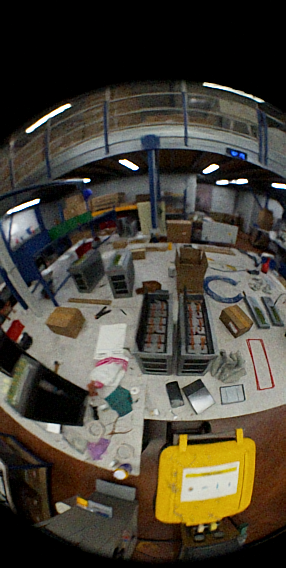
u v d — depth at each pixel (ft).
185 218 15.366
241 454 1.299
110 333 3.370
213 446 1.502
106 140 2.546
